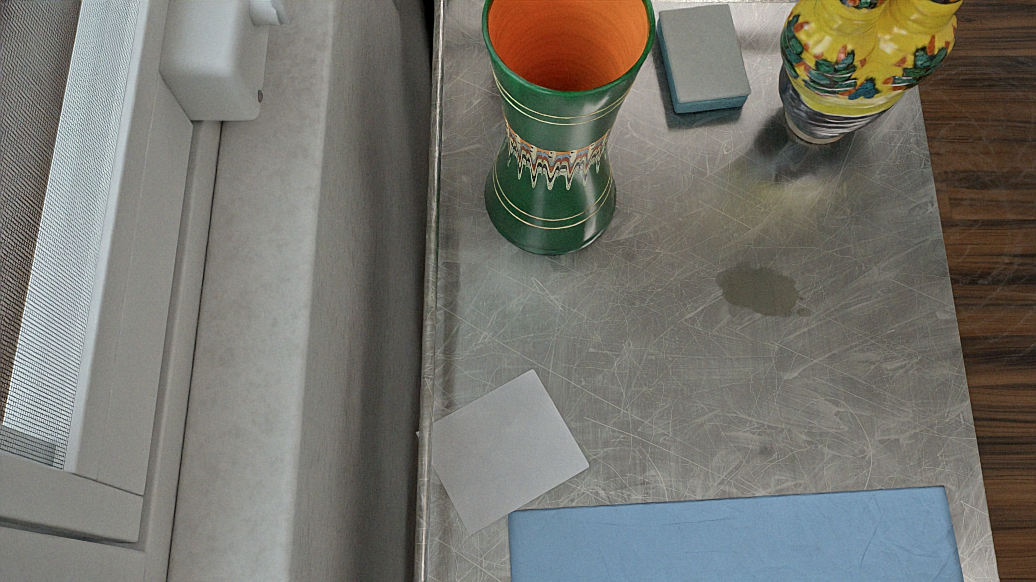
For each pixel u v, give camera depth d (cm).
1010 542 154.3
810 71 70.2
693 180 80.7
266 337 50.8
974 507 71.6
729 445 73.0
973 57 185.9
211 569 46.7
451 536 70.4
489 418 73.4
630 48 60.7
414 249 130.7
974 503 71.7
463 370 74.7
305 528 60.6
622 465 72.3
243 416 49.3
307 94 55.9
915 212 79.9
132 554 42.5
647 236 78.8
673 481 72.0
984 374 163.9
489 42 55.9
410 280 125.5
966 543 70.7
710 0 89.6
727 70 81.4
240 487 48.1
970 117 181.3
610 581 69.3
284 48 57.0
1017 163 178.1
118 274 41.8
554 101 55.7
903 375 75.0
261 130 55.0
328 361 68.2
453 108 82.8
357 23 80.5
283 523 47.5
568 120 58.5
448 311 76.4
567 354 75.3
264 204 53.4
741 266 78.0
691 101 80.7
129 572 42.2
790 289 77.3
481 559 69.8
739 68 81.5
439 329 75.9
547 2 61.8
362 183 83.7
